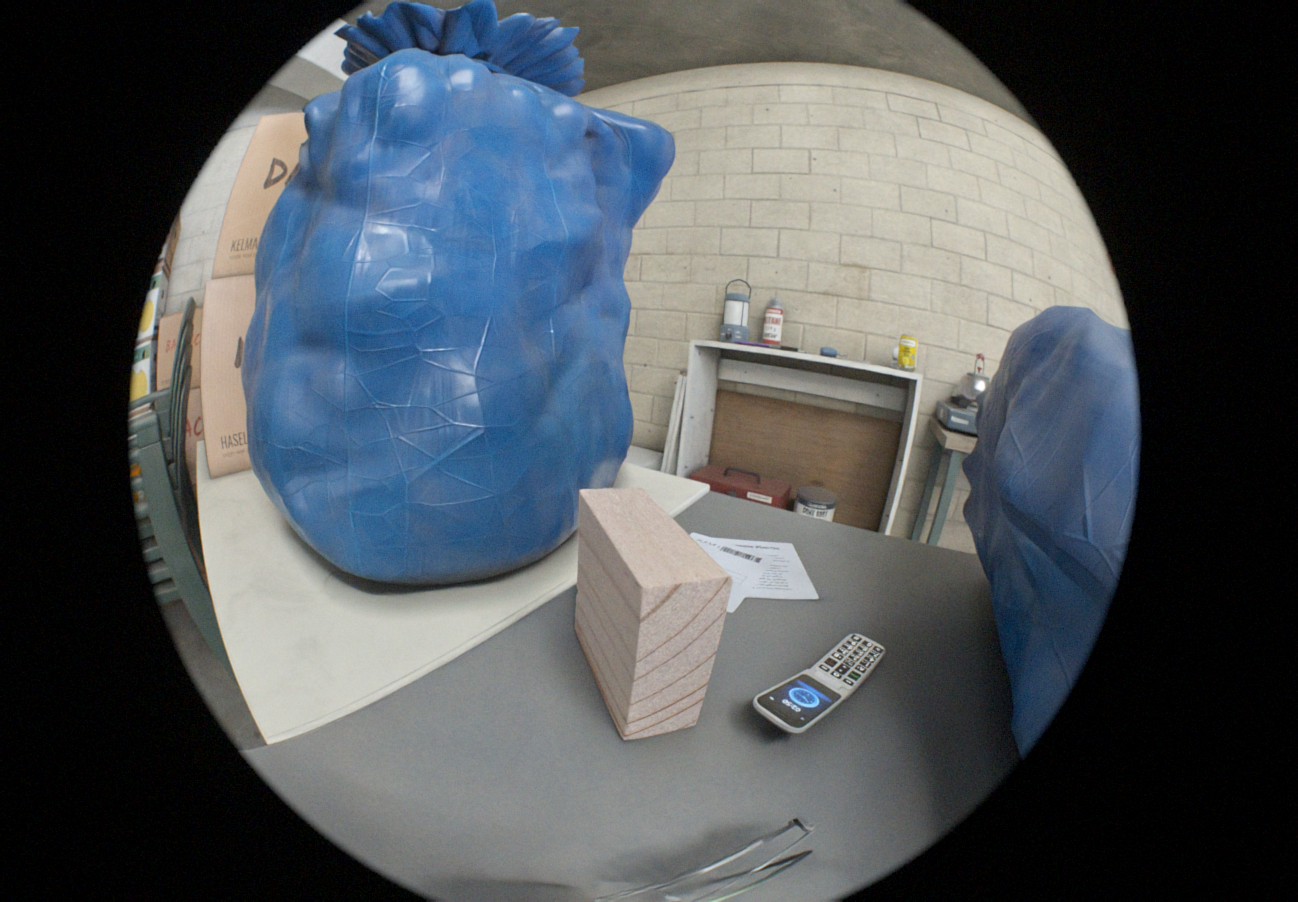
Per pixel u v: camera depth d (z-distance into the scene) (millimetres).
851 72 1140
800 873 74
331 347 232
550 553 381
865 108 1175
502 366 287
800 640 234
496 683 185
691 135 1607
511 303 299
